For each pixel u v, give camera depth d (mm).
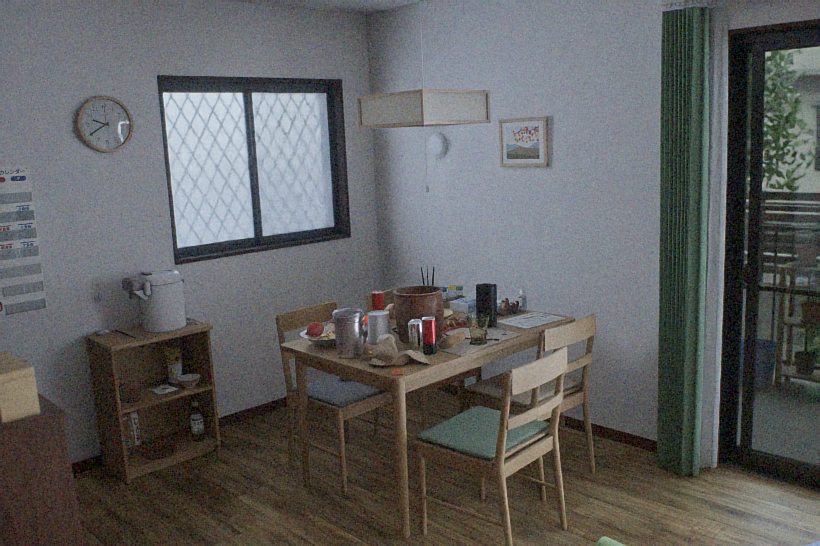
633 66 3480
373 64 4782
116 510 3338
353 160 4800
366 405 3481
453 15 4233
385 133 4799
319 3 4304
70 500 2208
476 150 4263
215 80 4077
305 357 3248
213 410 3916
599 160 3691
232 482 3582
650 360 3652
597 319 3842
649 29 3393
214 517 3244
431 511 3220
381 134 4828
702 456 3418
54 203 3553
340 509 3273
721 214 3224
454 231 4486
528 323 3541
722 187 3208
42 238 3530
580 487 3373
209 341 3847
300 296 4613
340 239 4788
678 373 3345
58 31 3487
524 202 4071
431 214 4606
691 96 3102
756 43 3138
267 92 4412
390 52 4652
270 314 4473
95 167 3673
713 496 3222
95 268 3721
